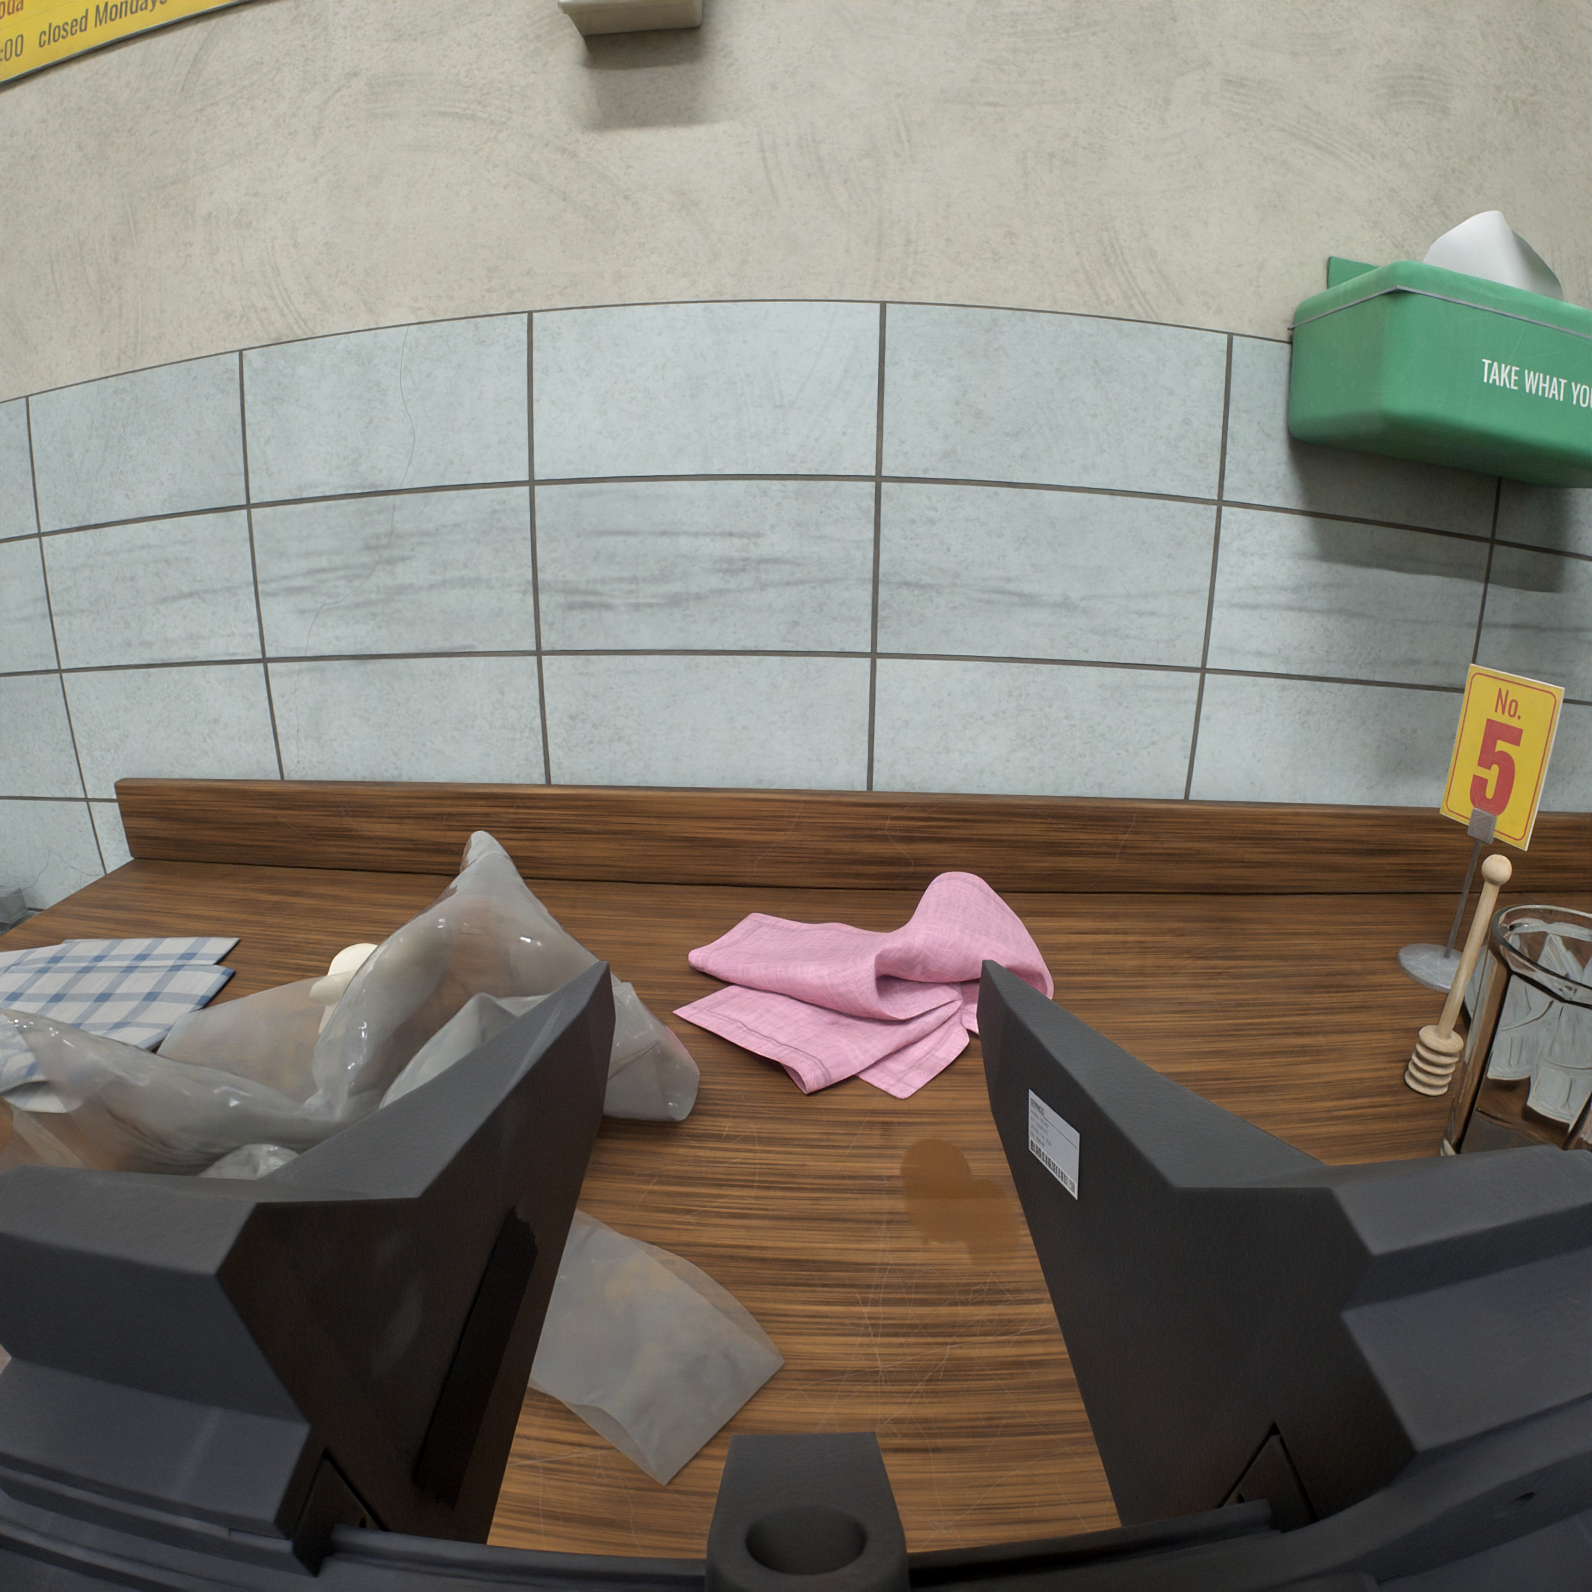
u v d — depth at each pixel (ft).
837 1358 0.721
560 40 1.224
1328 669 1.620
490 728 1.668
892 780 1.703
